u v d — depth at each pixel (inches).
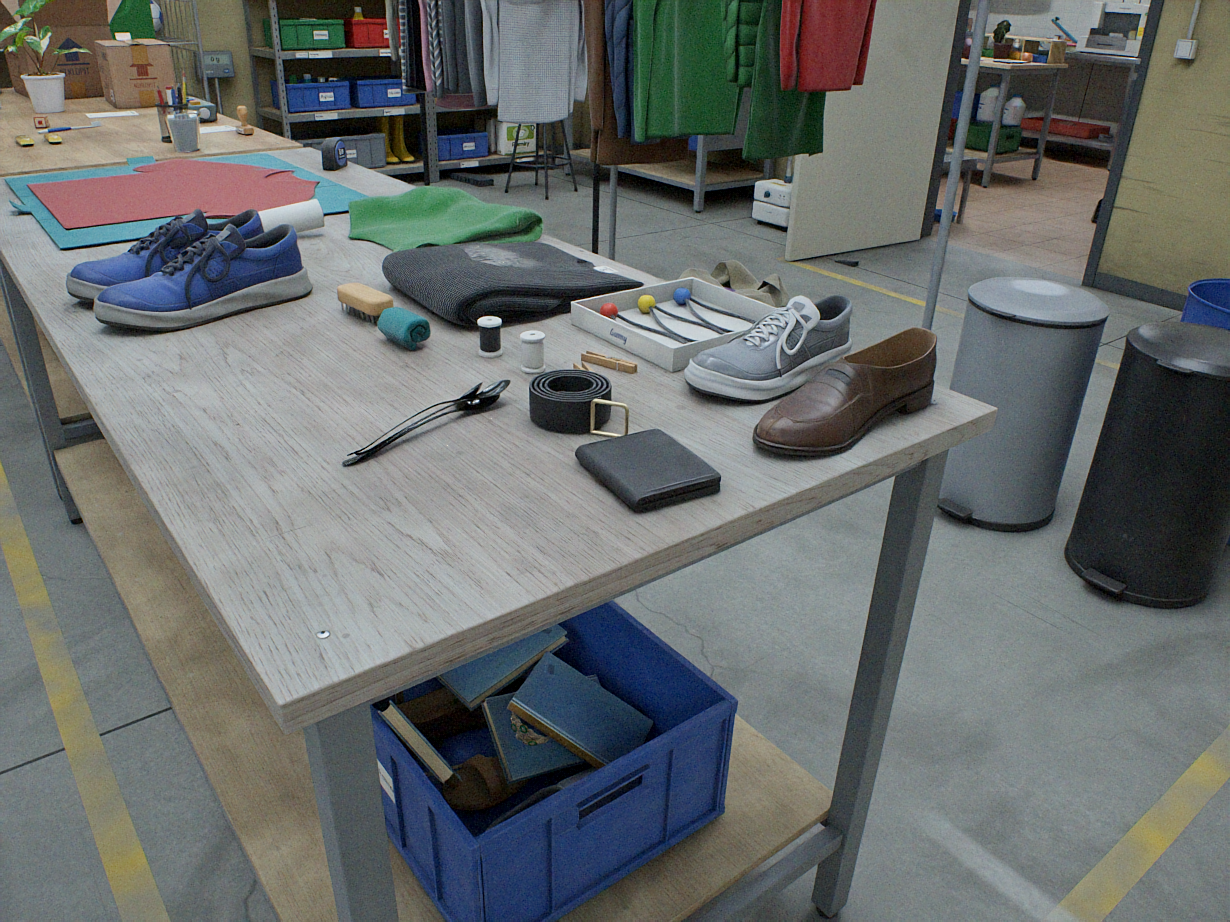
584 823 43.33
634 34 112.55
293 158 88.64
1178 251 164.30
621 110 118.82
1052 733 69.72
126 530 75.55
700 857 48.88
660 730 53.37
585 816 48.11
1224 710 72.26
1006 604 84.50
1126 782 65.38
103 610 79.74
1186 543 81.16
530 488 32.45
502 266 49.86
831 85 103.45
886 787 64.66
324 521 30.11
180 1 212.34
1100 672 76.20
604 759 50.11
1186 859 59.39
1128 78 313.45
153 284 45.34
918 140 193.26
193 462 33.42
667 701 51.94
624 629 53.59
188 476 32.49
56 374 104.11
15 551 87.26
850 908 55.92
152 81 119.86
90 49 128.12
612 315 47.32
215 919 53.84
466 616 25.88
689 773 47.73
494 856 40.32
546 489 32.42
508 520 30.51
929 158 197.42
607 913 45.72
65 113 115.24
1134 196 167.85
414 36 160.28
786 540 93.32
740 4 102.46
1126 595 85.02
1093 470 86.68
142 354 42.64
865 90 179.21
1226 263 158.47
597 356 42.82
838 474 34.07
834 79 103.38
